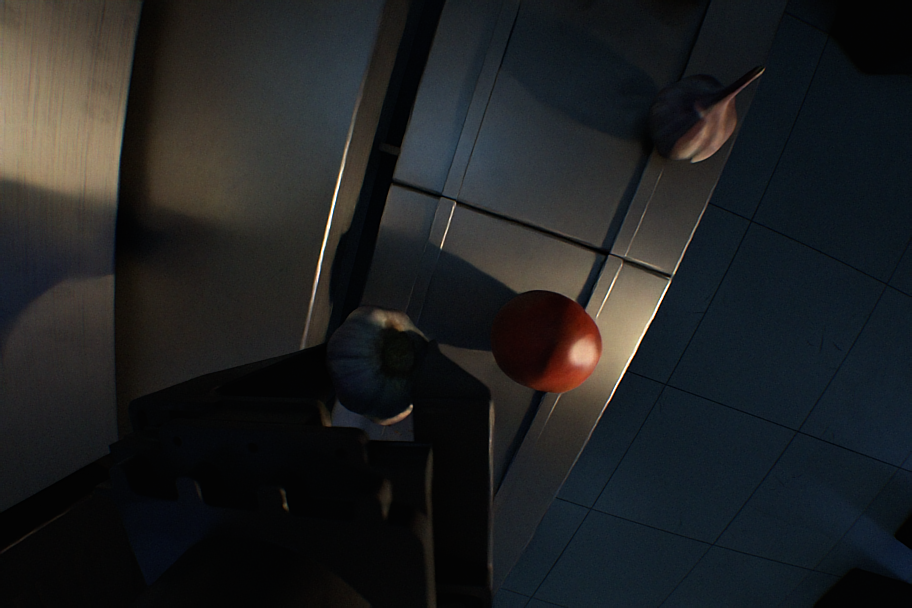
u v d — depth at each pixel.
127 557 0.301
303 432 0.056
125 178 0.211
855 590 1.137
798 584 1.237
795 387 1.028
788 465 1.103
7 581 0.181
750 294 0.975
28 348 0.172
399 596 0.054
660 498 1.202
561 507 1.265
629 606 1.367
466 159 0.229
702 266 0.975
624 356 0.253
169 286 0.228
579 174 0.224
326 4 0.169
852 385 0.998
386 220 0.250
